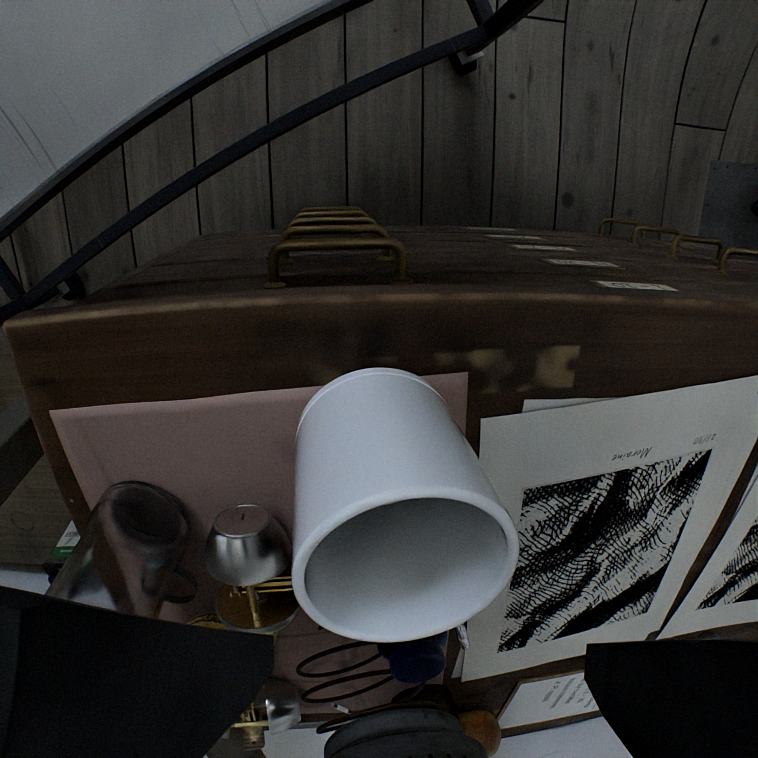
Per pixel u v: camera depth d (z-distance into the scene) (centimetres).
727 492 39.2
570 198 84.4
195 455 31.1
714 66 73.3
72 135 20.7
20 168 21.0
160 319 26.9
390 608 24.3
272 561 29.3
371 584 25.8
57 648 5.1
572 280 38.1
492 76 72.9
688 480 37.2
